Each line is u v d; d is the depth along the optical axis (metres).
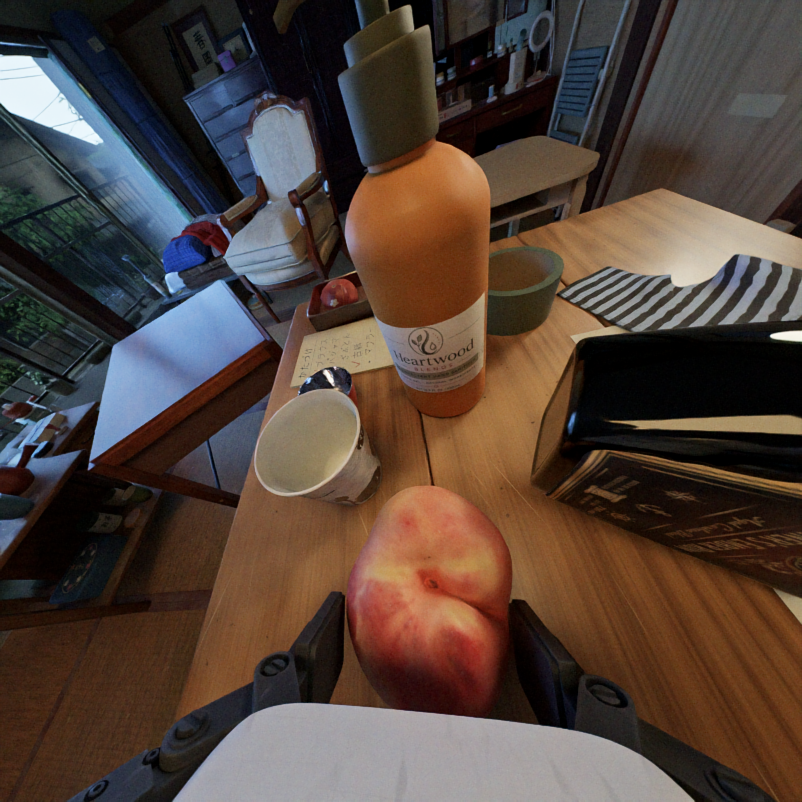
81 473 1.014
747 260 0.211
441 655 0.087
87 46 1.947
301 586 0.182
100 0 2.192
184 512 1.116
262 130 1.411
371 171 0.109
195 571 0.940
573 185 0.895
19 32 1.710
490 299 0.239
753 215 0.796
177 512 1.127
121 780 0.056
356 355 0.312
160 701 0.737
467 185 0.101
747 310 0.200
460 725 0.053
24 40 1.756
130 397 0.709
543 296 0.229
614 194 1.270
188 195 2.679
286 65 2.198
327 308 0.374
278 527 0.214
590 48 1.183
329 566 0.185
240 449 1.243
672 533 0.109
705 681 0.113
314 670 0.084
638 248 0.284
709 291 0.224
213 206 2.781
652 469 0.082
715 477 0.072
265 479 0.146
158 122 2.328
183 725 0.064
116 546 0.897
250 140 1.465
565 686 0.074
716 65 0.806
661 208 0.314
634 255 0.280
